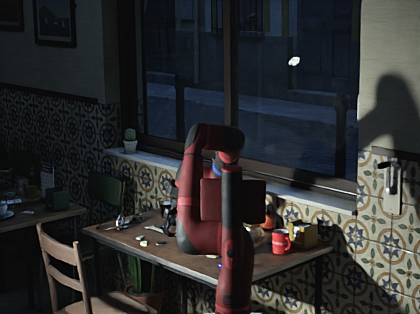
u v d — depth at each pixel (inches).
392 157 136.10
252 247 120.99
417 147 132.60
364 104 139.36
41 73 218.13
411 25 129.96
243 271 118.95
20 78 227.04
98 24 194.92
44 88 218.12
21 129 230.97
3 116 237.91
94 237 156.90
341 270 148.92
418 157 132.20
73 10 201.16
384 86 135.68
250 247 120.56
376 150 138.34
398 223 137.74
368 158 140.46
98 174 193.59
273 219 160.23
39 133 223.70
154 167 186.77
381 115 137.04
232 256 117.75
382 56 135.07
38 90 219.73
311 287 155.25
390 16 132.69
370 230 142.49
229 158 130.99
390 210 138.02
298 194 155.25
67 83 209.17
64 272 221.23
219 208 119.37
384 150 137.09
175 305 188.68
